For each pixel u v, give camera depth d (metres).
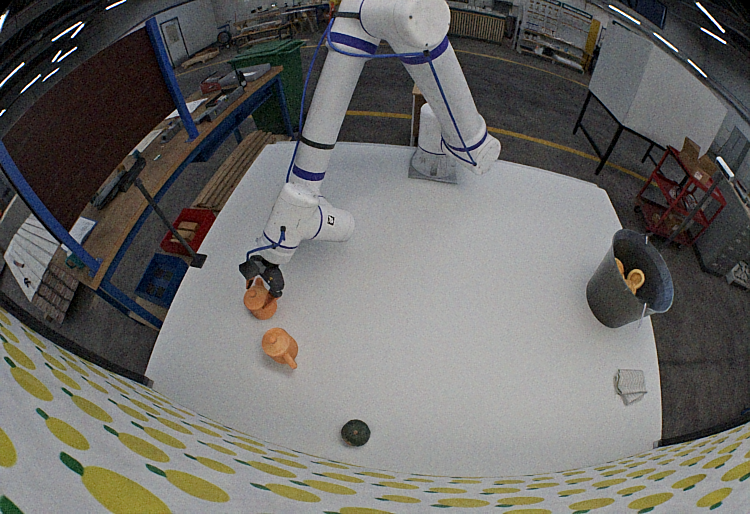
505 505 0.290
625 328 0.746
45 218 0.445
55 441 0.077
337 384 0.721
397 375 0.731
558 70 4.755
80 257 0.634
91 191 0.661
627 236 0.711
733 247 1.137
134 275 1.788
